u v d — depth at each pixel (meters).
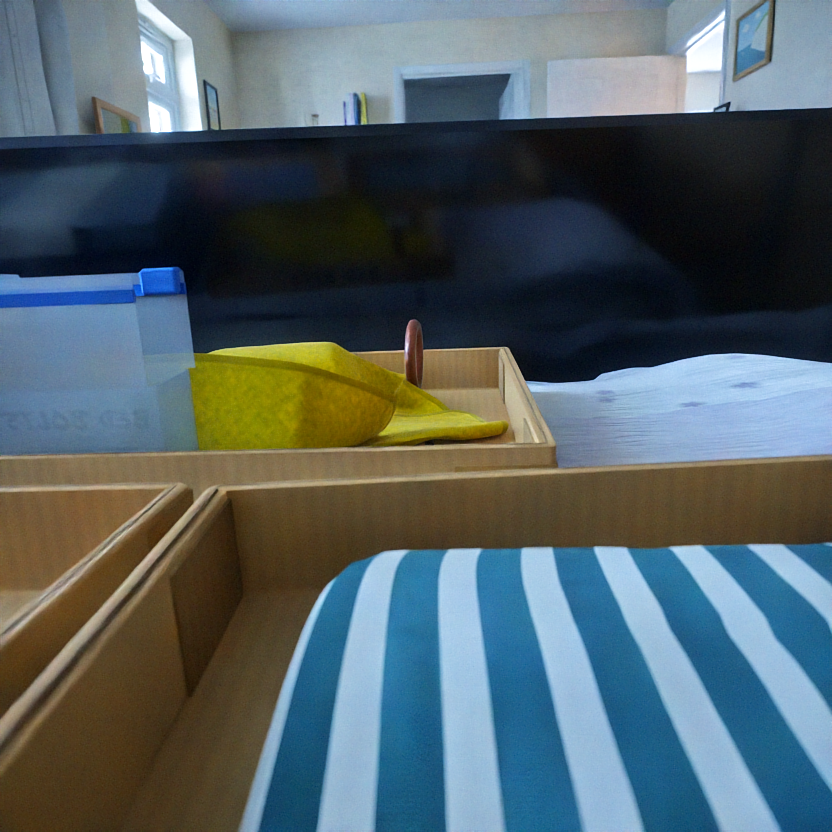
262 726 0.174
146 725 0.160
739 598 0.177
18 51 2.054
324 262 0.748
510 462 0.289
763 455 0.374
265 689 0.189
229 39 4.854
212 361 0.362
